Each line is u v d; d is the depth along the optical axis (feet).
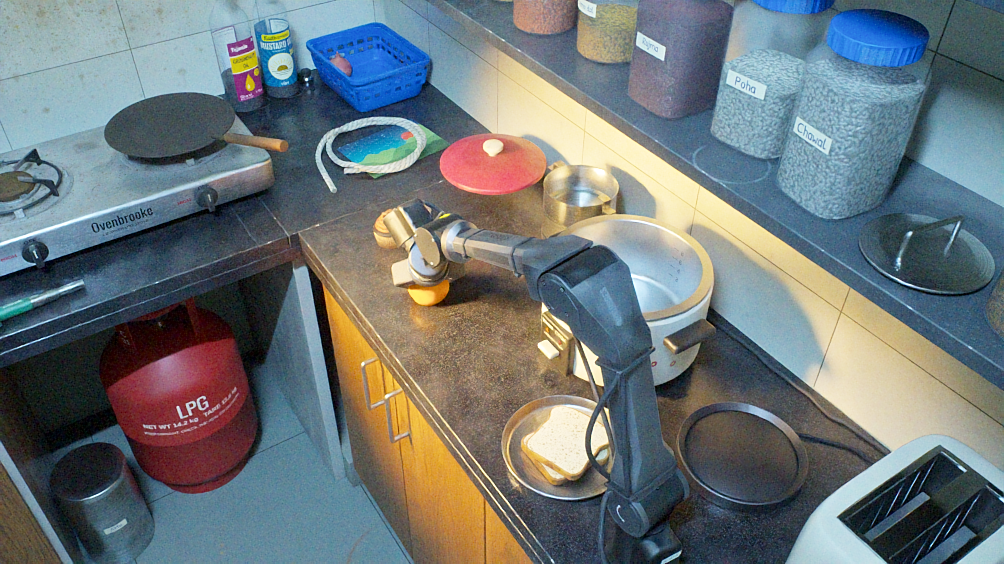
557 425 4.009
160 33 6.202
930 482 3.325
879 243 2.874
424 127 6.282
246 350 8.353
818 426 4.115
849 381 4.086
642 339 2.992
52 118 6.114
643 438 3.126
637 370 3.015
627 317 2.976
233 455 6.893
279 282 6.205
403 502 5.825
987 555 2.890
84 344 7.301
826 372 4.197
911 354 3.712
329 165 5.911
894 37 2.696
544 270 3.018
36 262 4.832
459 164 5.290
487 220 5.410
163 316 6.264
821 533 2.969
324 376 6.387
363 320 4.744
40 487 5.968
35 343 4.745
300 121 6.377
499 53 5.778
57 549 5.872
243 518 6.910
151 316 5.915
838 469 3.920
